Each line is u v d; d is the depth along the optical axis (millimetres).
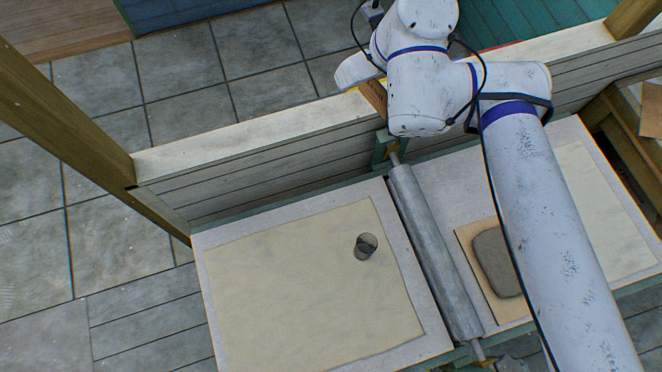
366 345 976
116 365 1744
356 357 971
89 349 1768
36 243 1943
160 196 1025
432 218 1031
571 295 441
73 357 1756
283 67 2327
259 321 1004
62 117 669
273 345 983
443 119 614
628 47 1132
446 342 986
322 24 2438
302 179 1231
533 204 506
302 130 978
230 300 1021
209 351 1763
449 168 1157
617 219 1098
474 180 1143
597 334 415
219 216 1286
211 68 2320
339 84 831
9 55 572
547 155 541
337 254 1063
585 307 430
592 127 1476
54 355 1760
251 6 2462
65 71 2314
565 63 1092
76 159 771
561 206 496
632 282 1038
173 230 1266
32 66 625
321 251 1067
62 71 2314
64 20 2451
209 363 1745
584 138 1192
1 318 1817
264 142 966
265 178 1135
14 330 1798
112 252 1927
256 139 969
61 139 705
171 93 2257
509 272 1014
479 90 590
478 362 921
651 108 1285
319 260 1059
